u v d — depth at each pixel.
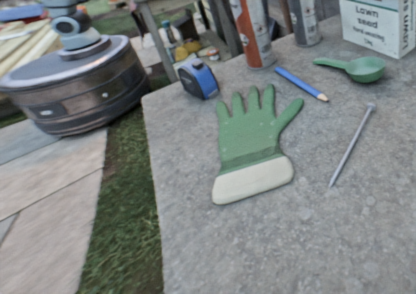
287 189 0.300
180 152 0.363
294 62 0.572
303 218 0.266
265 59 0.556
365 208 0.270
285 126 0.398
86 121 1.408
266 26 0.547
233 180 0.307
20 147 1.451
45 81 1.275
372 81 0.458
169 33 2.066
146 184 1.132
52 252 0.940
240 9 0.501
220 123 0.405
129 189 1.113
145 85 1.710
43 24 3.036
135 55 1.692
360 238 0.242
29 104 1.311
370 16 0.554
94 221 0.999
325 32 0.693
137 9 1.324
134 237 0.932
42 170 1.279
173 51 1.971
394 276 0.212
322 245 0.240
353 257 0.228
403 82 0.469
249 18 0.511
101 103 1.437
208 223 0.268
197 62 0.461
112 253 0.902
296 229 0.256
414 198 0.274
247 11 0.505
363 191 0.289
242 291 0.214
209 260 0.236
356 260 0.226
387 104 0.422
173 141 0.384
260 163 0.328
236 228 0.261
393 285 0.207
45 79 1.278
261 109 0.440
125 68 1.554
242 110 0.430
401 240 0.237
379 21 0.540
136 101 1.613
